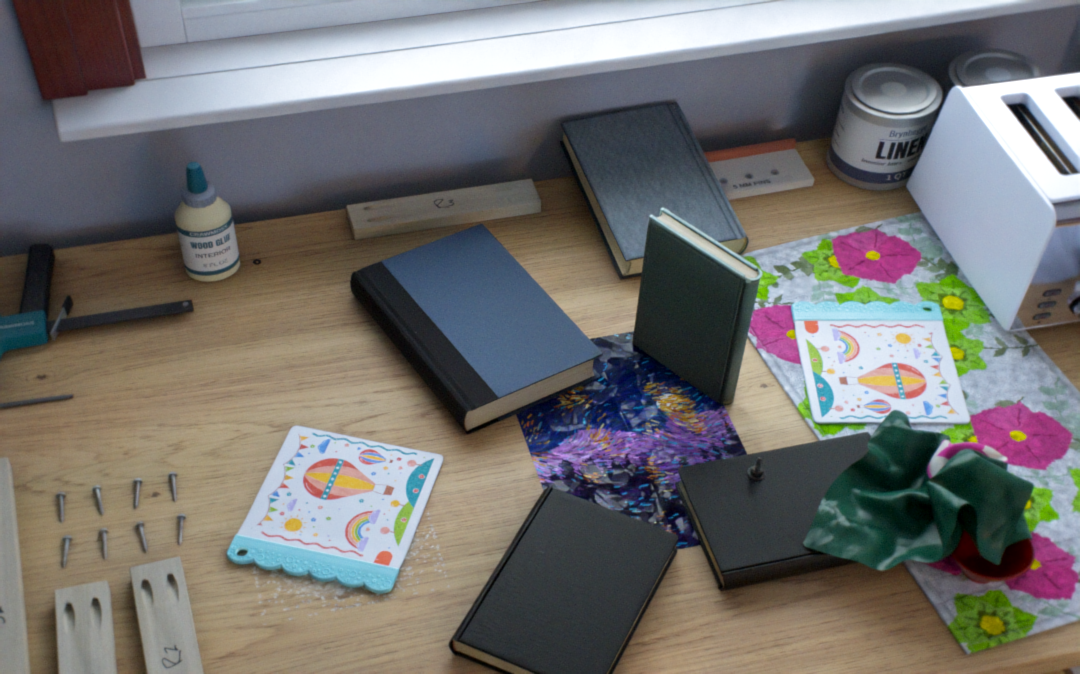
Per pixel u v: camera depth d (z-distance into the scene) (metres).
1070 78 1.748
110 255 1.781
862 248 1.824
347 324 1.720
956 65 1.872
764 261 1.804
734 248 1.801
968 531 1.461
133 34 1.629
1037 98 1.718
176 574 1.472
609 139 1.846
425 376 1.642
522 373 1.624
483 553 1.520
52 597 1.474
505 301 1.694
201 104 1.651
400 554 1.512
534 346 1.650
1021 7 1.828
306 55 1.714
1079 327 1.754
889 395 1.666
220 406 1.635
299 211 1.883
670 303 1.617
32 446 1.592
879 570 1.524
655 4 1.800
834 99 1.968
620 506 1.563
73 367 1.665
